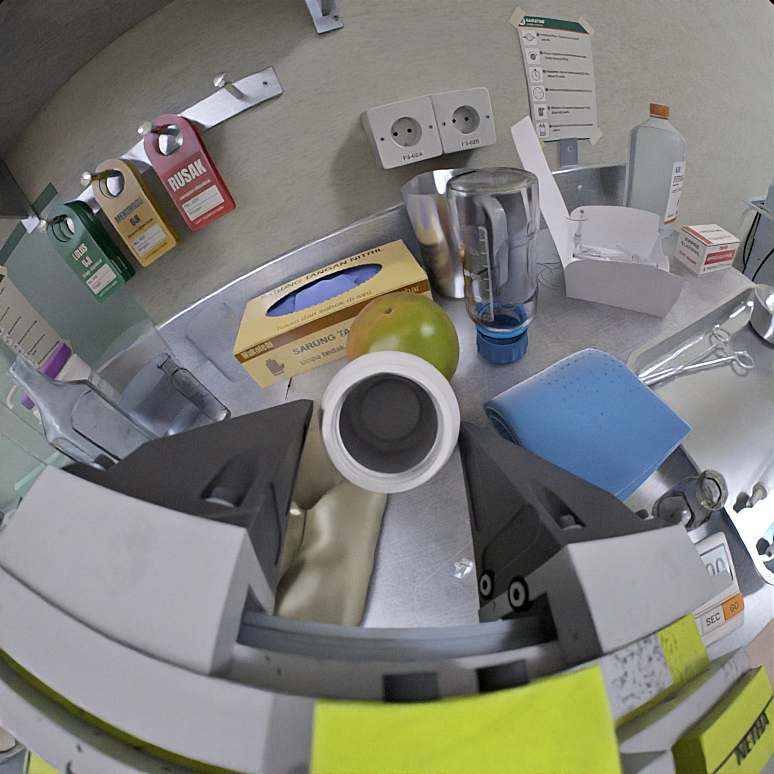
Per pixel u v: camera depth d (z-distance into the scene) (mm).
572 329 288
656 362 229
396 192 374
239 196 322
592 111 296
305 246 375
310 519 223
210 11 130
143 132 169
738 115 227
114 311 363
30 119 108
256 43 183
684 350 225
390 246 373
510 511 64
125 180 220
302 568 212
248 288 393
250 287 393
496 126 318
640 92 256
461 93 253
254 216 348
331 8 166
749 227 519
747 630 71
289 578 208
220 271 388
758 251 363
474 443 91
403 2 172
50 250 249
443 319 235
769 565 86
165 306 394
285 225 371
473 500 86
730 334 203
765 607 72
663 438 166
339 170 334
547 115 305
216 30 153
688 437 179
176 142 237
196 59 173
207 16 134
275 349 329
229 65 194
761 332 184
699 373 205
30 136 126
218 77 160
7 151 114
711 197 429
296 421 80
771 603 70
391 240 399
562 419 198
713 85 194
